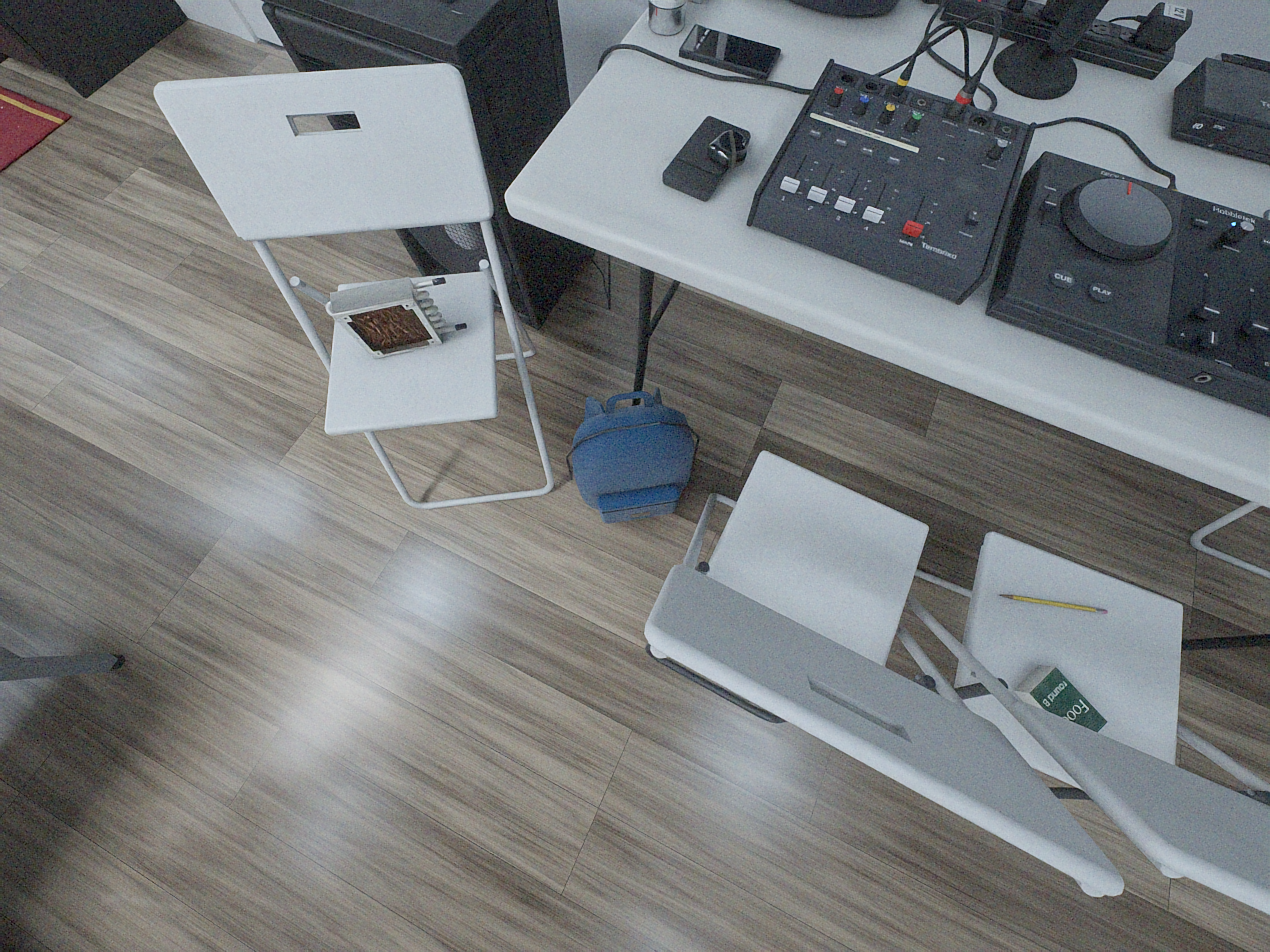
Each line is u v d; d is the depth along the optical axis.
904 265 0.555
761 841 1.008
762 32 0.742
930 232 0.543
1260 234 0.560
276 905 0.963
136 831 1.002
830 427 1.333
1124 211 0.549
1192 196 0.579
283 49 1.843
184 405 1.334
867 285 0.581
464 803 1.025
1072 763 0.448
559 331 1.429
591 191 0.627
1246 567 1.200
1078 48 0.717
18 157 1.636
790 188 0.555
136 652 1.119
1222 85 0.642
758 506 0.792
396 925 0.955
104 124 1.699
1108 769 0.450
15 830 1.001
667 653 0.402
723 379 1.380
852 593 0.746
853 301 0.573
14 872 0.977
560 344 1.414
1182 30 0.662
